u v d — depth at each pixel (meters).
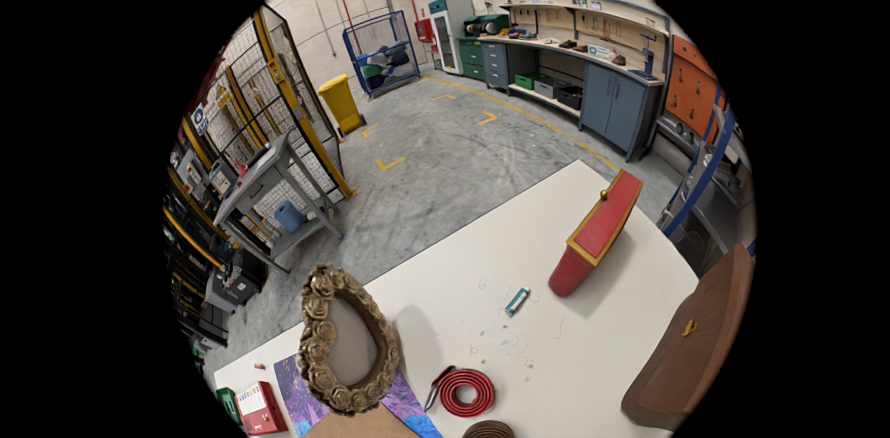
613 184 0.259
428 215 1.578
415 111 2.760
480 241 0.385
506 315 0.303
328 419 0.209
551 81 2.203
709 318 0.098
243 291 1.251
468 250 0.379
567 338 0.262
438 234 1.467
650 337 0.217
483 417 0.215
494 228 0.396
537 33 1.891
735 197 0.280
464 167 1.823
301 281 1.418
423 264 0.377
